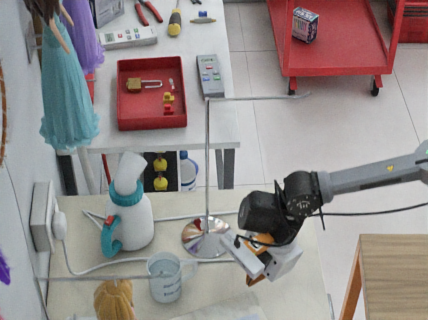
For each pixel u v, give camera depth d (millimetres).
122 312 1097
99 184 2730
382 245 1651
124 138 1763
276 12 3387
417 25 3409
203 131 1780
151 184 2335
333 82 3302
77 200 1699
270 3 3436
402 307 1538
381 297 1556
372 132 3087
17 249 1270
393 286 1575
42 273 1496
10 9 1268
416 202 2826
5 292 1157
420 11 3309
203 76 1880
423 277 1590
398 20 2927
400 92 3262
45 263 1537
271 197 1323
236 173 2927
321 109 3180
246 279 1485
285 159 2979
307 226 1650
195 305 1510
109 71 1931
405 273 1598
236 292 1532
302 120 3132
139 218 1545
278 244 1281
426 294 1559
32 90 1471
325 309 1502
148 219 1568
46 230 1387
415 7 3292
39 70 1556
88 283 1544
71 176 1817
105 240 1512
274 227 1344
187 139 1762
